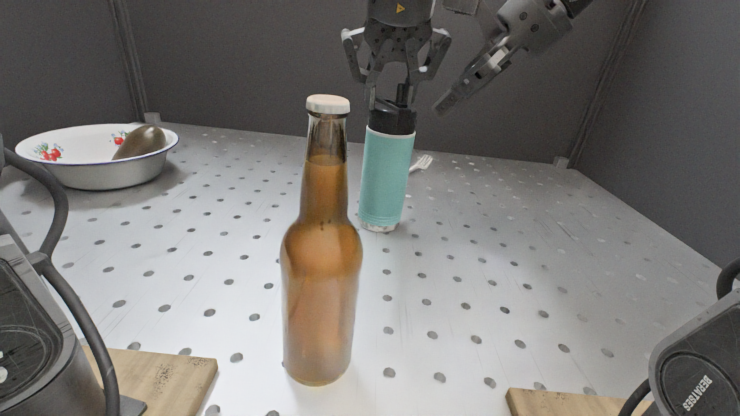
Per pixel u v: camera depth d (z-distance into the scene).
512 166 0.933
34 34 0.645
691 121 0.633
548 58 0.855
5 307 0.146
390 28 0.376
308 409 0.281
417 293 0.424
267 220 0.552
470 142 0.967
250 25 0.844
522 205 0.702
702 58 0.625
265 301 0.385
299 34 0.850
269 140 0.918
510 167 0.923
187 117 0.963
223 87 0.919
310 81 0.903
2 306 0.145
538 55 0.380
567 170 0.952
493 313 0.406
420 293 0.425
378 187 0.506
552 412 0.285
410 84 0.443
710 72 0.607
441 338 0.363
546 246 0.561
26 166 0.177
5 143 0.614
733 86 0.565
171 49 0.878
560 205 0.722
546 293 0.450
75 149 0.642
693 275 0.528
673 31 0.693
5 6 0.590
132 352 0.295
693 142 0.625
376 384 0.308
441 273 0.466
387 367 0.325
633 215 0.714
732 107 0.563
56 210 0.194
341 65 0.881
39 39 0.655
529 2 0.350
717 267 0.557
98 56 0.798
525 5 0.352
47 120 0.689
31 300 0.152
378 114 0.463
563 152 0.971
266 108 0.942
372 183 0.508
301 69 0.889
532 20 0.352
